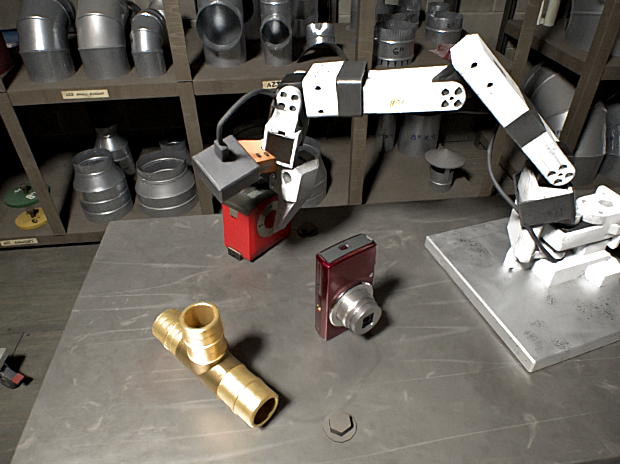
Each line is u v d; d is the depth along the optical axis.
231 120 2.404
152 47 1.452
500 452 0.324
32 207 1.820
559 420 0.343
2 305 1.601
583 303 0.419
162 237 0.530
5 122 1.476
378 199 1.966
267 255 0.503
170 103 2.309
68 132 2.341
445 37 1.788
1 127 2.267
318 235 0.532
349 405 0.356
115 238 0.529
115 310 0.438
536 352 0.375
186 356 0.358
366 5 1.381
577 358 0.389
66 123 2.309
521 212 0.393
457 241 0.495
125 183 1.849
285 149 0.398
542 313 0.410
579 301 0.421
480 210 0.571
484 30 2.252
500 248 0.485
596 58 1.565
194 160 0.370
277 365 0.387
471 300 0.440
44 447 0.327
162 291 0.459
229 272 0.481
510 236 0.443
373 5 1.383
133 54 1.461
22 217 1.840
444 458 0.321
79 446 0.328
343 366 0.385
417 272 0.480
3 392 1.316
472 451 0.325
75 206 1.936
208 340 0.326
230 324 0.424
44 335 1.492
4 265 1.776
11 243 1.782
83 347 0.402
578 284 0.440
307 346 0.403
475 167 2.387
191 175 1.894
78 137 2.364
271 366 0.386
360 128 1.638
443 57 1.642
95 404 0.356
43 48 1.415
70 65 1.509
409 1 1.920
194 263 0.493
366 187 2.045
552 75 2.019
